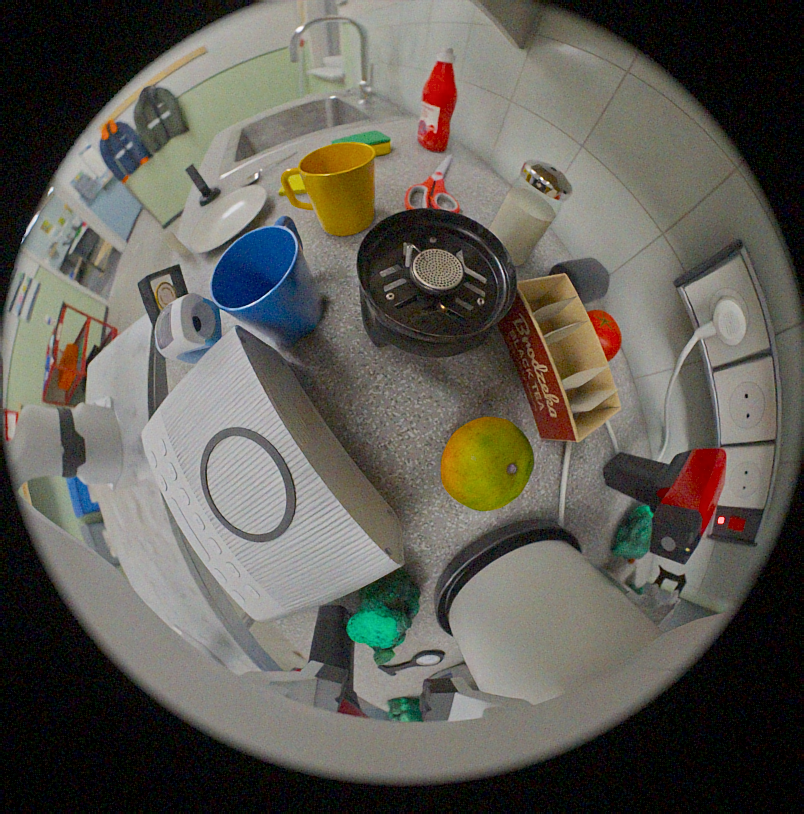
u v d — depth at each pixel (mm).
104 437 159
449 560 193
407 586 161
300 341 224
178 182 968
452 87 157
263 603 95
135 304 1143
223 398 121
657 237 122
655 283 154
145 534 170
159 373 252
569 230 245
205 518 105
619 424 226
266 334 187
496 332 236
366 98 342
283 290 143
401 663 156
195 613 149
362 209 214
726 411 70
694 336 93
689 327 125
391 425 214
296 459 118
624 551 161
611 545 195
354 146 171
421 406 219
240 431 117
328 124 511
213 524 105
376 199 263
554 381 174
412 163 286
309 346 223
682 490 80
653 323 179
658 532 78
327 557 108
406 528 198
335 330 227
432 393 221
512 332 213
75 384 487
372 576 108
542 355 180
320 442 166
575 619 65
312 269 239
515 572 135
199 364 124
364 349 225
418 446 212
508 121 191
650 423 219
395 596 147
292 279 145
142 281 128
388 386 220
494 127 222
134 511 175
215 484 110
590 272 199
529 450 160
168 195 1002
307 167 172
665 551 65
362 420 214
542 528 175
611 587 79
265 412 121
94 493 459
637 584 175
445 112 208
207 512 106
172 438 112
